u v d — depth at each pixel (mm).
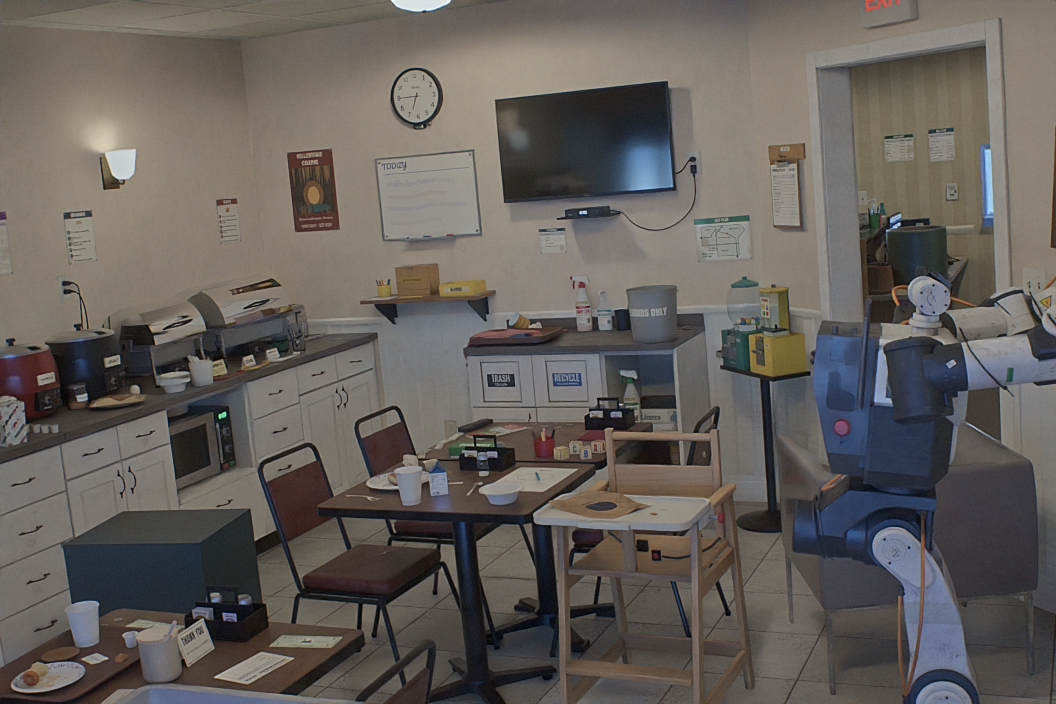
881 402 2450
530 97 6382
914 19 4859
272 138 7137
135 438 5301
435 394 6986
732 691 4180
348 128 6930
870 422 2481
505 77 6511
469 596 4247
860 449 2517
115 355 5586
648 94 6135
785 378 5650
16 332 5577
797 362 5683
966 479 3961
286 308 6648
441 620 5083
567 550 3916
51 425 4907
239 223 7075
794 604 4906
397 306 6994
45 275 5742
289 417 6328
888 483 2528
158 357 5851
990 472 3960
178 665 2755
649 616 4923
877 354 2447
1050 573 4563
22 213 5622
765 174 6009
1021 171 4441
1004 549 3986
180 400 5526
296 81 7013
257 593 4332
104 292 6090
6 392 5111
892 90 9711
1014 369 2266
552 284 6601
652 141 6166
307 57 6959
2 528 4631
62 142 5854
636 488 4154
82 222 5960
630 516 3722
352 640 2907
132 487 5277
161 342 5802
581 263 6516
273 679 2715
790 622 4722
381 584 4192
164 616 3176
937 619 2570
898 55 4979
